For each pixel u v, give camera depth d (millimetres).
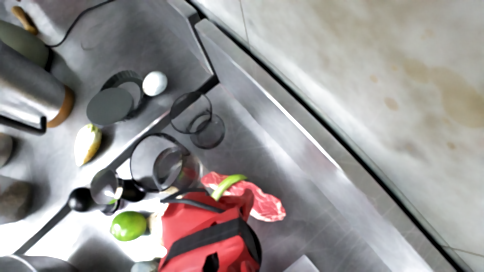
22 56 352
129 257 347
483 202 106
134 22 524
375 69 124
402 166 162
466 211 123
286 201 345
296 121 226
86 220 379
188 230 169
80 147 382
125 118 413
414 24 83
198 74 441
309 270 291
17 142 468
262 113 317
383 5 90
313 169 290
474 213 117
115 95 444
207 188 368
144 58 478
